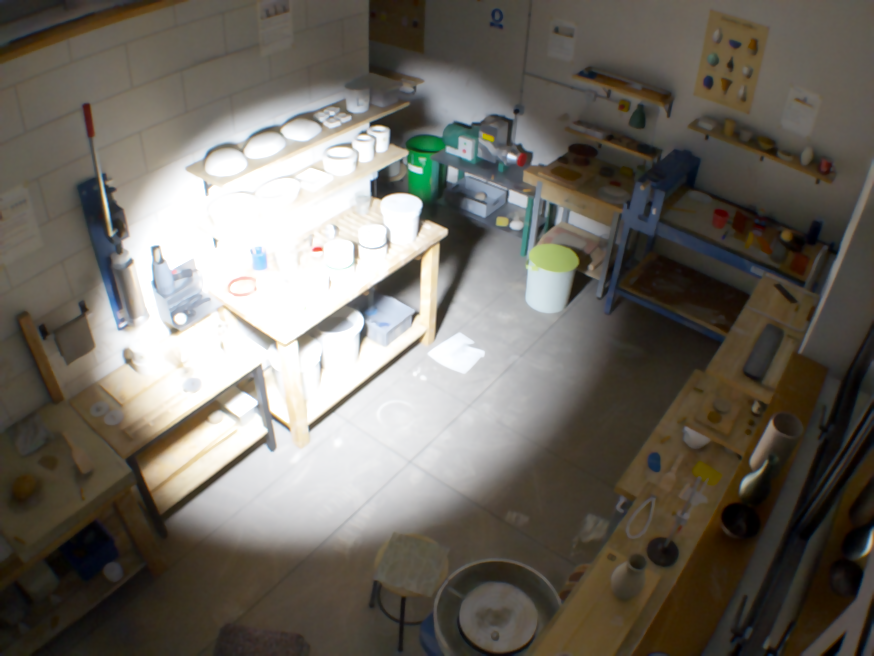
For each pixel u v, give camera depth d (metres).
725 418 2.456
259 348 3.305
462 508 3.503
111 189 2.678
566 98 4.855
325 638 2.909
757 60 3.831
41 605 2.709
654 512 2.261
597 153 4.778
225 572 3.132
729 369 2.282
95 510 2.525
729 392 2.581
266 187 3.362
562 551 3.317
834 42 3.456
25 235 2.455
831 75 3.572
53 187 2.476
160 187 2.930
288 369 3.360
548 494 3.588
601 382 4.258
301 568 3.183
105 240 2.792
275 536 3.313
